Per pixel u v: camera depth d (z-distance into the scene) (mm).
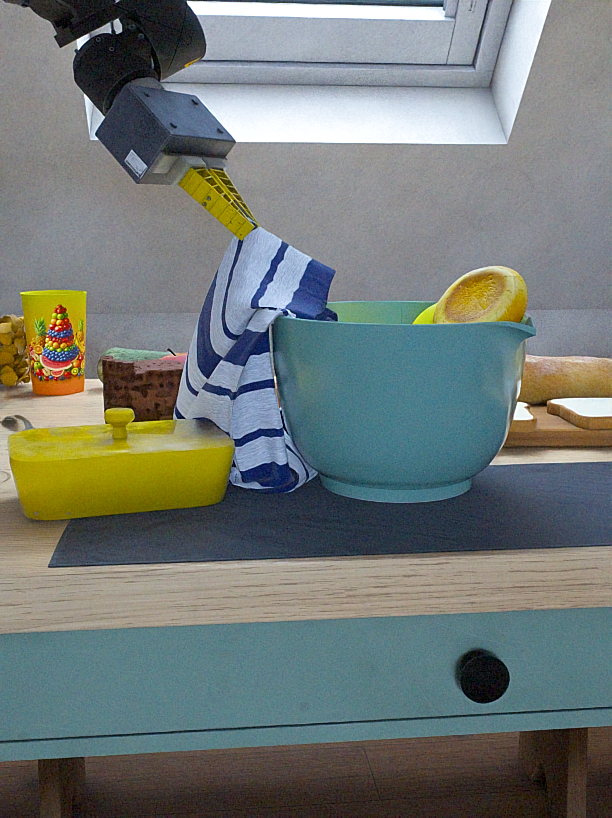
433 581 614
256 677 654
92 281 1890
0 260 1824
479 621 665
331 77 1735
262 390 745
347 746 1775
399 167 1714
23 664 634
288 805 1595
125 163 785
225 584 599
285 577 602
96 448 693
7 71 1493
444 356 666
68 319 1170
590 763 1719
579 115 1651
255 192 1736
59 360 1176
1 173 1655
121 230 1785
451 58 1736
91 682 642
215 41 1670
